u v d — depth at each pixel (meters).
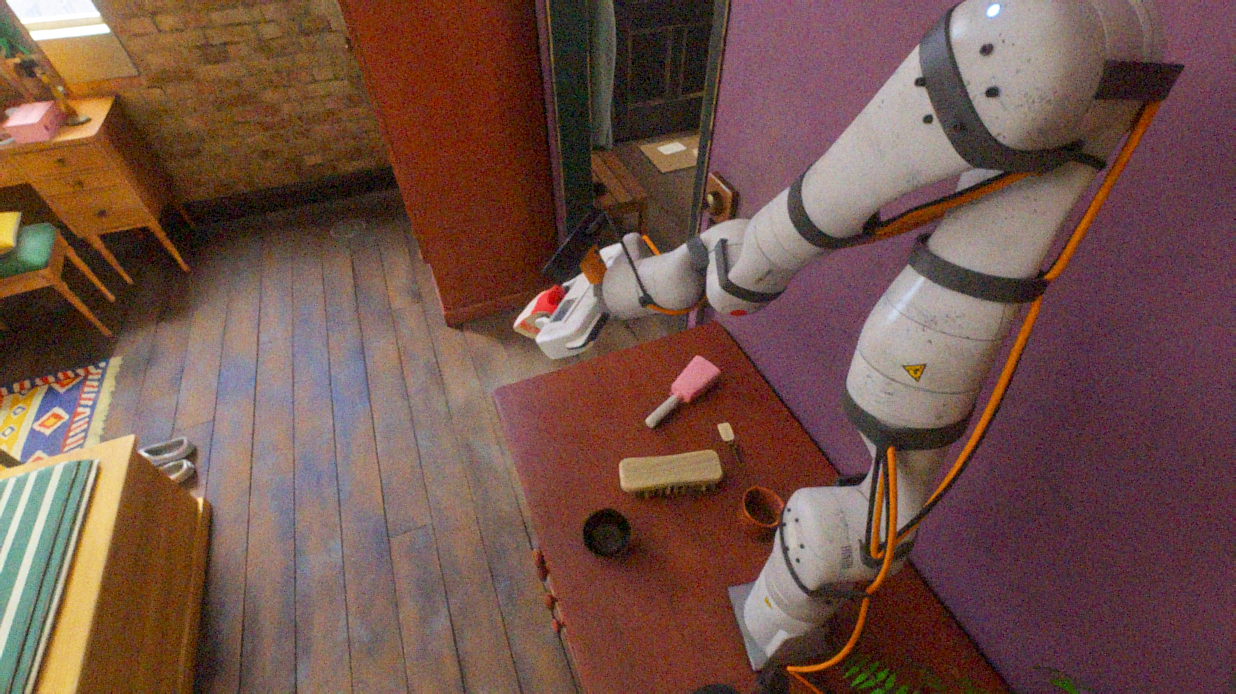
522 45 1.854
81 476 1.480
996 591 0.694
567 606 0.777
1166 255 0.434
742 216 0.995
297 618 1.668
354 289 2.740
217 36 2.588
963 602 0.754
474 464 2.047
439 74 1.814
